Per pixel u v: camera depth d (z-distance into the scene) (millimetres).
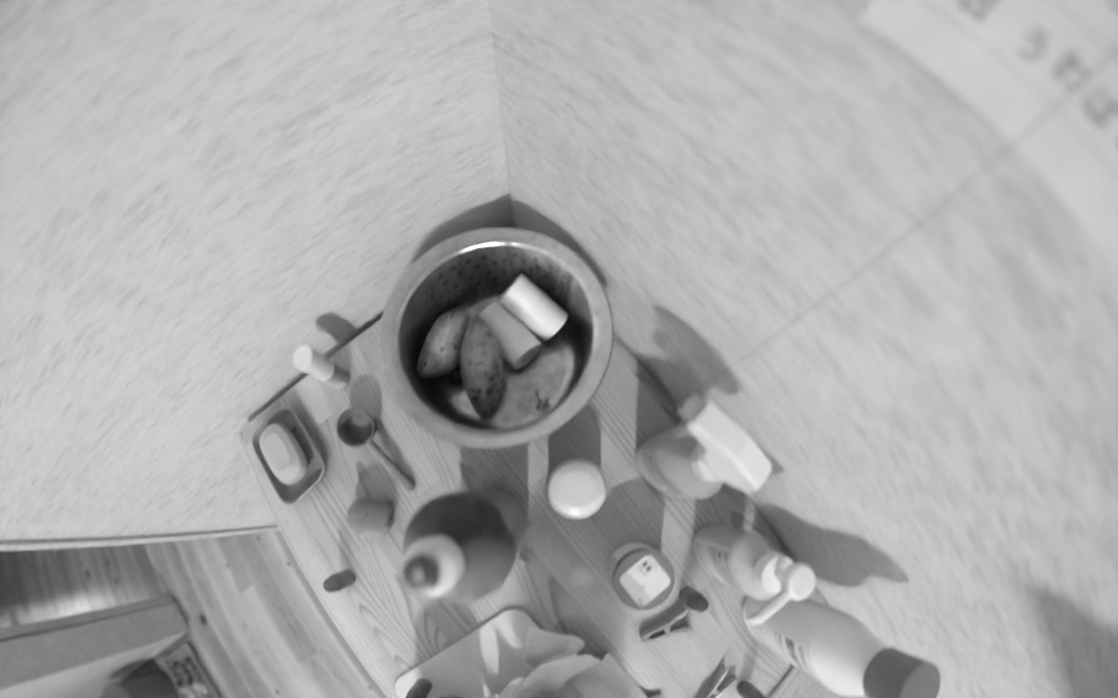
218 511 597
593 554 417
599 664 373
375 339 493
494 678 366
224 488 558
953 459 153
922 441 171
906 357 158
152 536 473
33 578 979
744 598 396
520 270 458
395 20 220
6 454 185
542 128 328
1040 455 102
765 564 283
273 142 237
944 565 186
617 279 406
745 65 141
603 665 373
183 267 253
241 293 325
